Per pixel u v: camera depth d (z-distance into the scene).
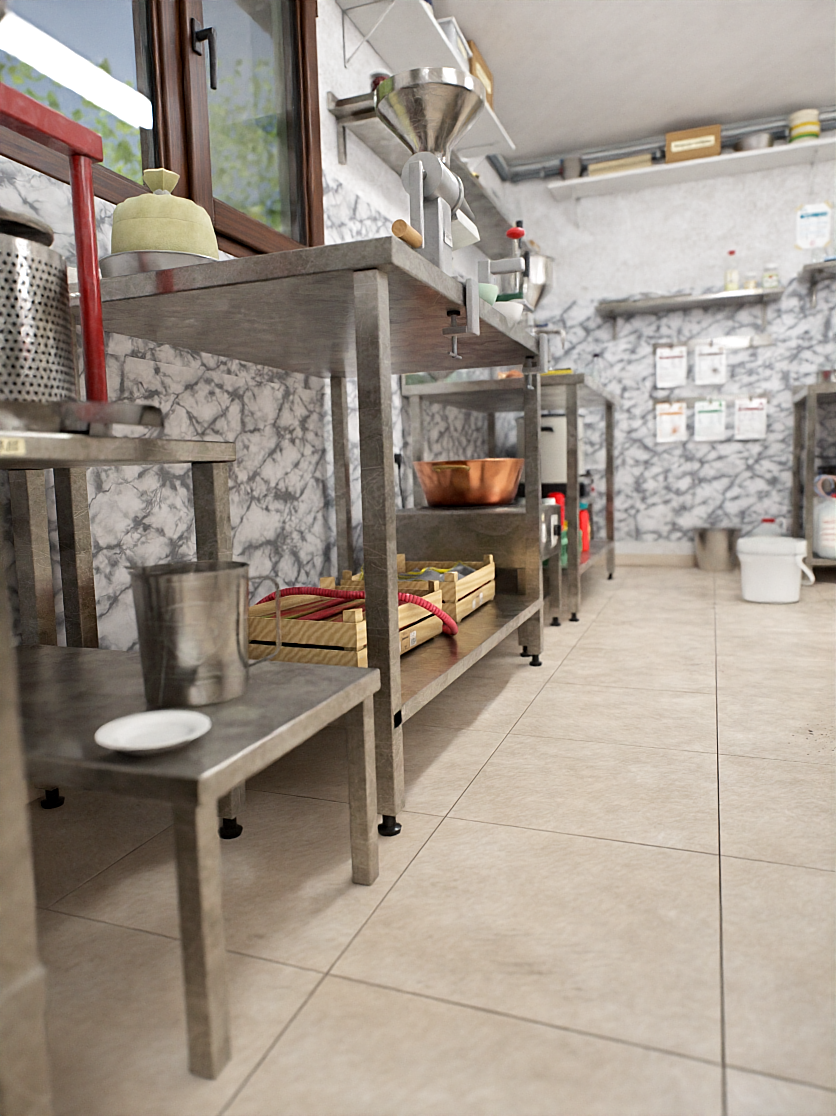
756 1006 0.805
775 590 3.057
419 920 0.978
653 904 0.998
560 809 1.284
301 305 1.340
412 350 1.870
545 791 1.357
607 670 2.150
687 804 1.288
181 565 1.009
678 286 4.163
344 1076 0.728
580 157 4.143
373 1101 0.698
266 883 1.078
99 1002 0.841
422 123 1.353
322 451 2.393
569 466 2.782
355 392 2.610
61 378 0.982
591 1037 0.769
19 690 0.996
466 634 1.730
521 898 1.021
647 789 1.353
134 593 0.908
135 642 1.622
